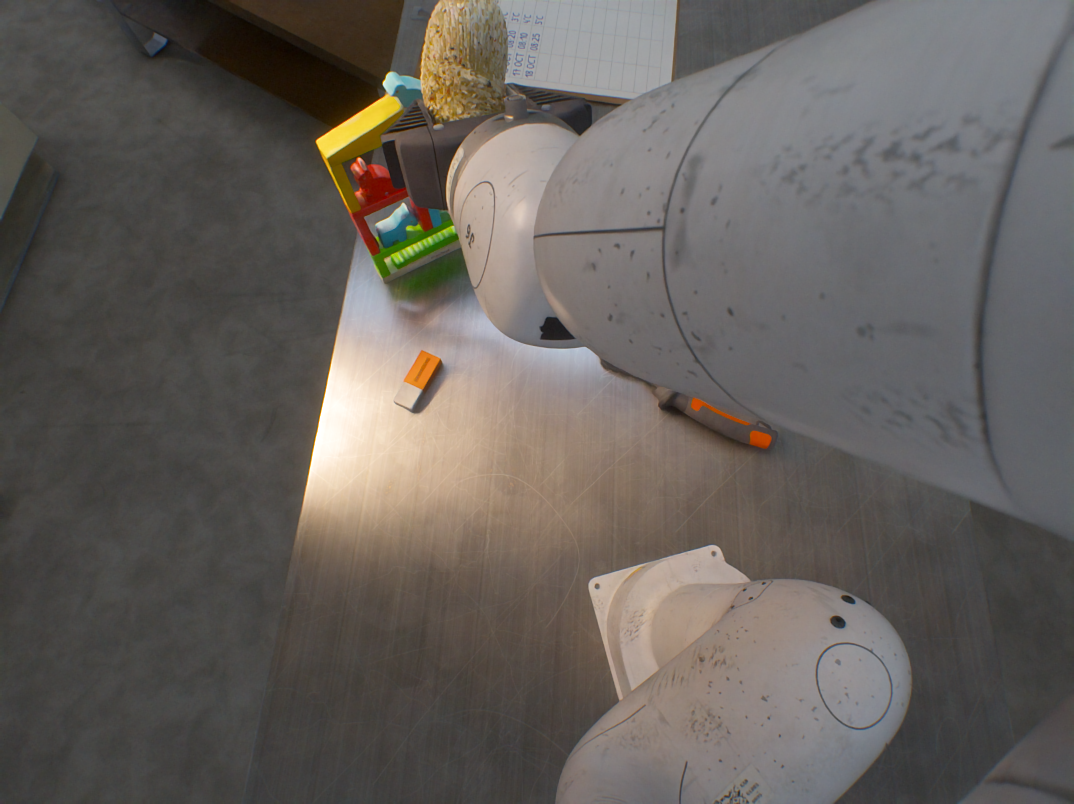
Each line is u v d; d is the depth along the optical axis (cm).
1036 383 5.2
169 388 149.1
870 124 6.5
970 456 6.5
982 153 5.4
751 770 21.0
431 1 70.9
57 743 121.8
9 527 136.4
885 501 53.2
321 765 44.9
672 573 43.3
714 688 23.0
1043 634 134.5
